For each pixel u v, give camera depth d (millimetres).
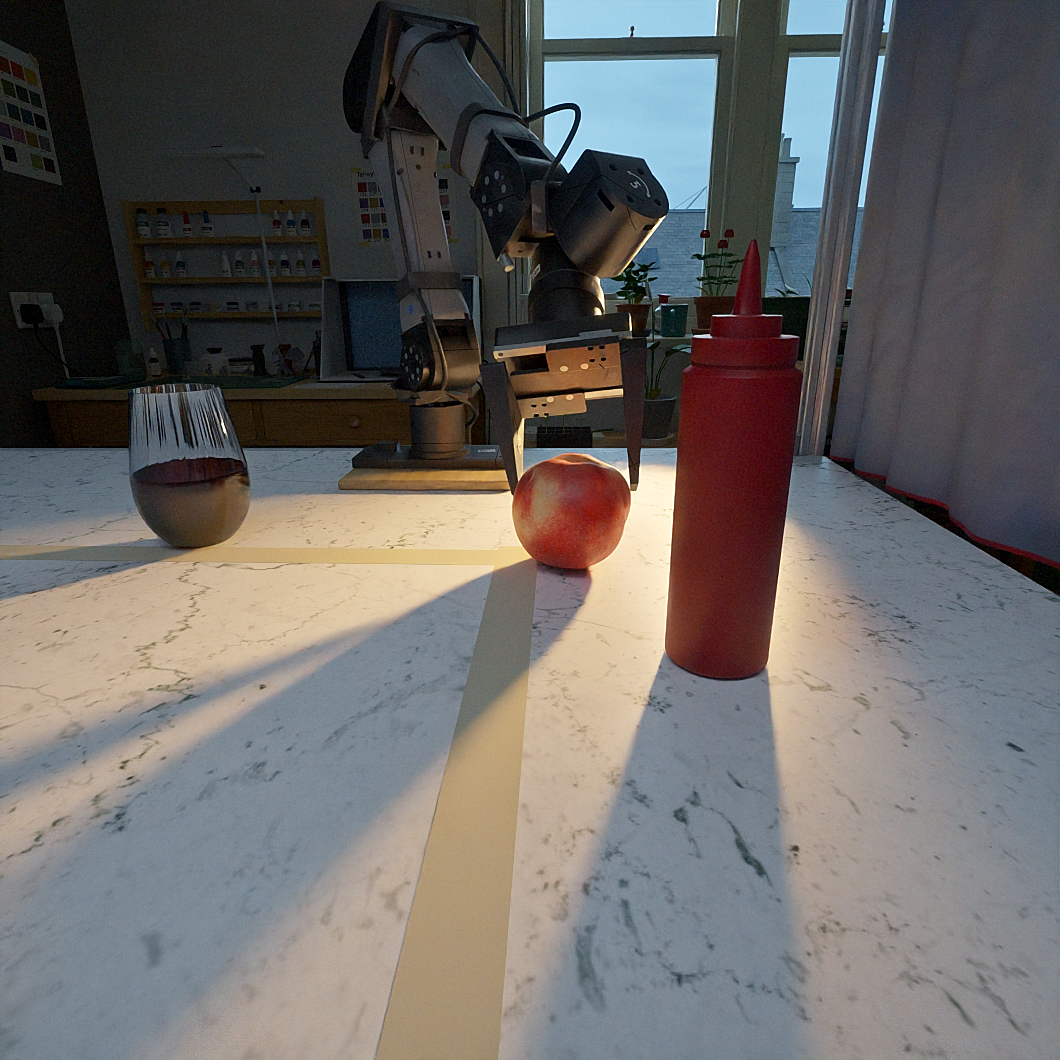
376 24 614
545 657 370
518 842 244
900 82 674
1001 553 2112
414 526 586
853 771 279
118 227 2035
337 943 206
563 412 534
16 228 1680
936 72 610
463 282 1942
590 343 469
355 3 1835
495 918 214
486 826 251
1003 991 190
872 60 694
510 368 511
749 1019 183
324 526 588
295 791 270
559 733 305
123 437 1753
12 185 1668
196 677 353
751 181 2148
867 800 263
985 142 550
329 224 2020
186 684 347
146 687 344
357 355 2016
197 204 1998
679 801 263
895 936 207
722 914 215
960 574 475
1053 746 293
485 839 245
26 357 1712
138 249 2023
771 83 2057
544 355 499
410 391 716
